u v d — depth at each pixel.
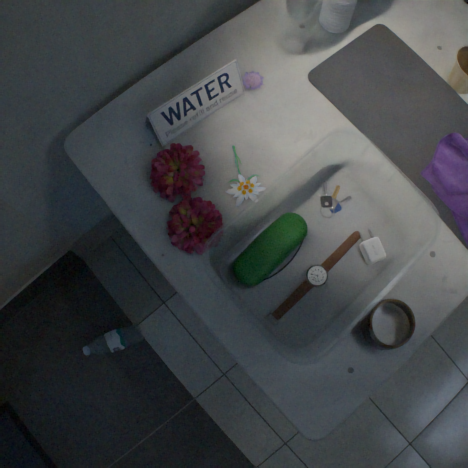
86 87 0.929
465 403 1.507
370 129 0.941
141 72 1.025
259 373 0.829
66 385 1.523
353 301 0.861
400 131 0.941
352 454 1.471
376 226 0.896
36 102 0.851
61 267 1.550
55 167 1.081
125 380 1.531
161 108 0.865
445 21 1.024
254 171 0.921
